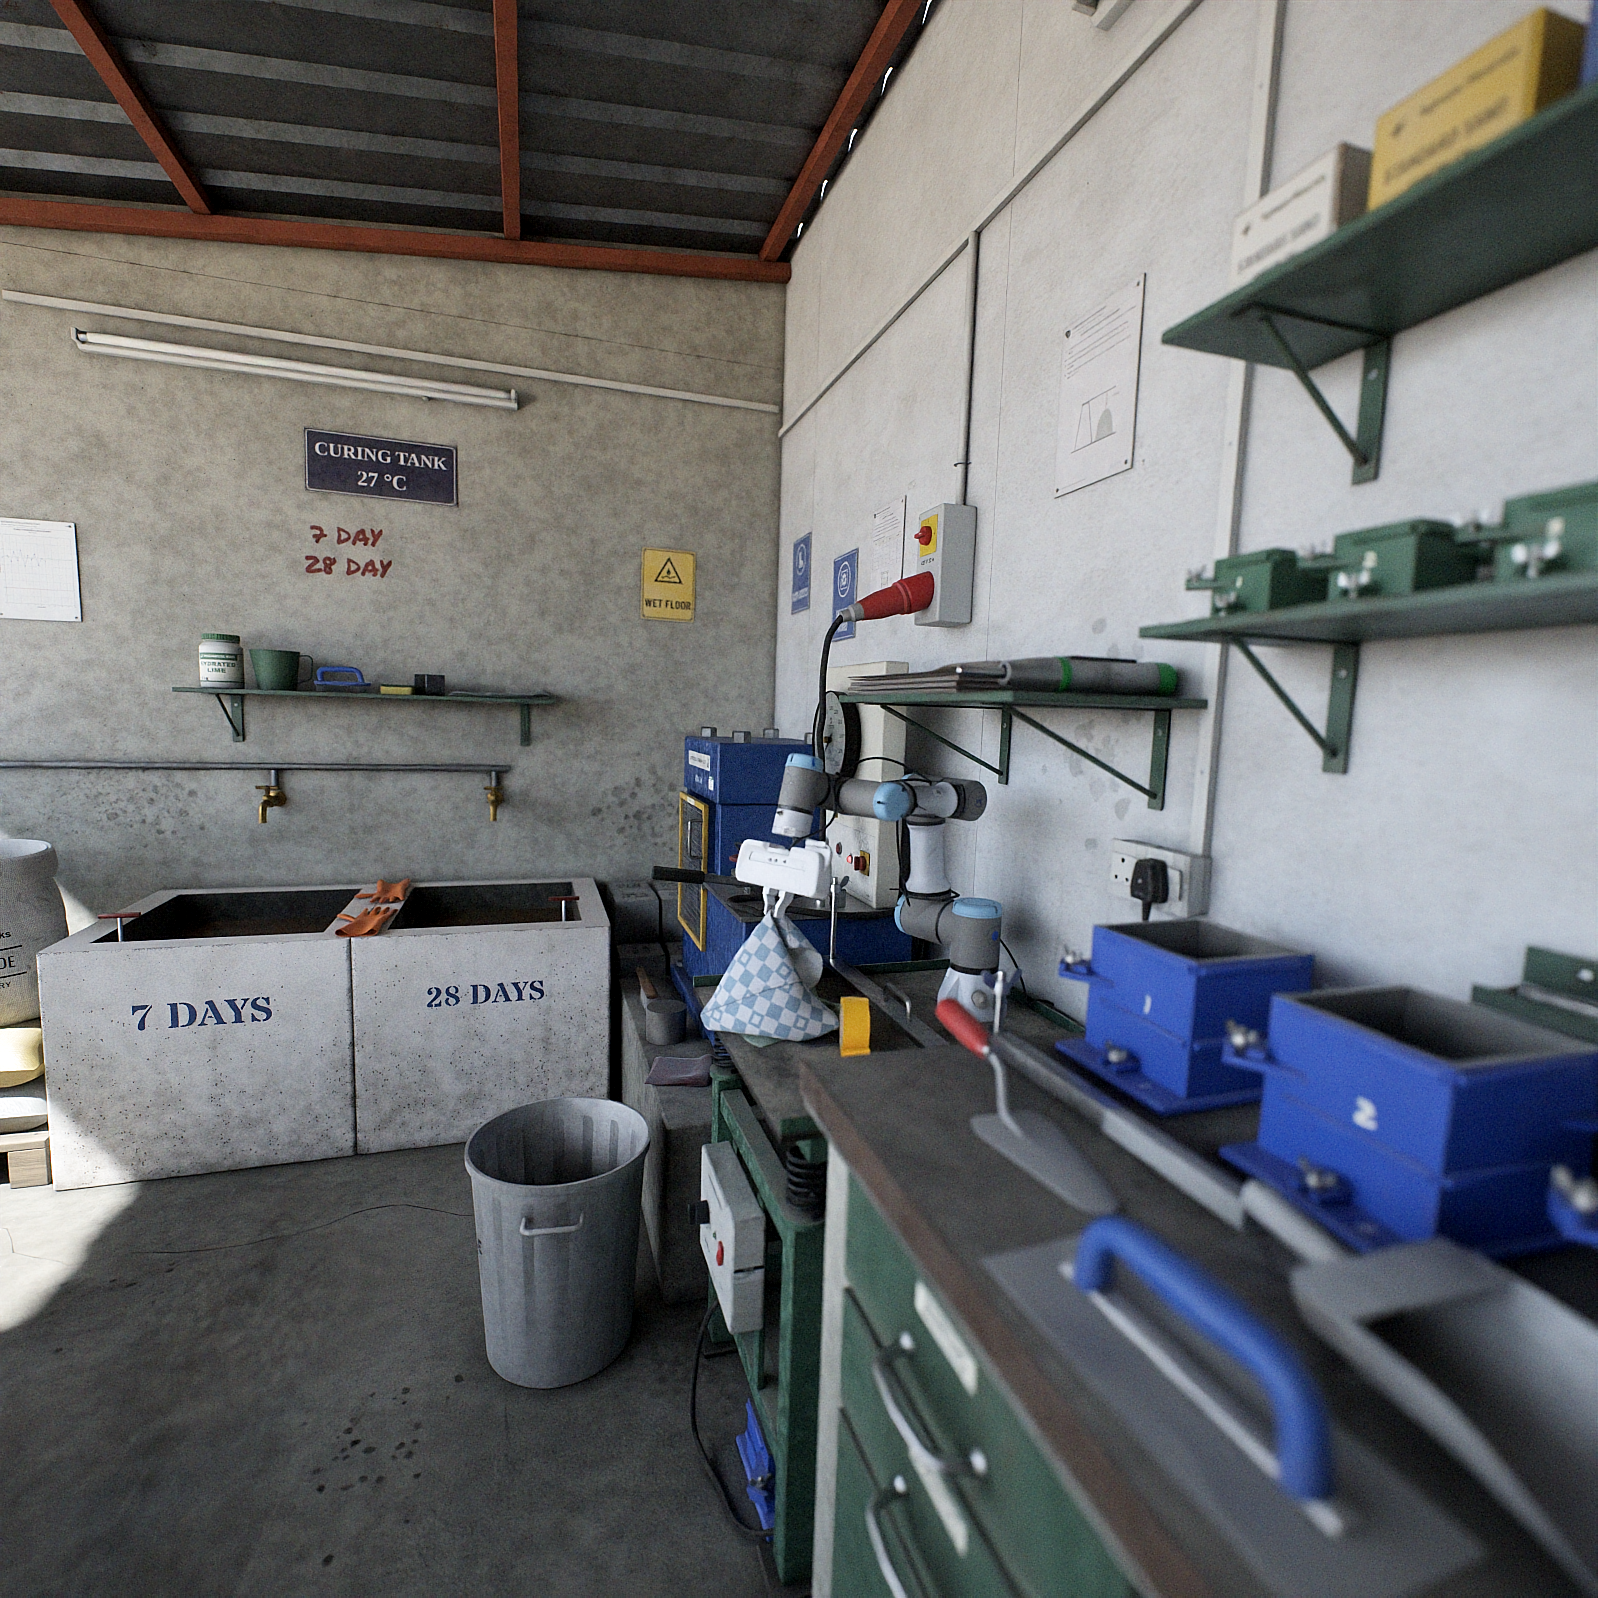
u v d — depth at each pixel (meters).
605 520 3.025
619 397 2.991
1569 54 0.672
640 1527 1.293
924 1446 0.653
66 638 2.580
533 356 2.889
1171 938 1.071
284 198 2.544
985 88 1.770
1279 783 1.087
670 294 3.003
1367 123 0.969
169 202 2.522
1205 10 1.198
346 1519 1.291
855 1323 0.887
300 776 2.820
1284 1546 0.422
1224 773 1.173
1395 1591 0.402
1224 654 1.164
